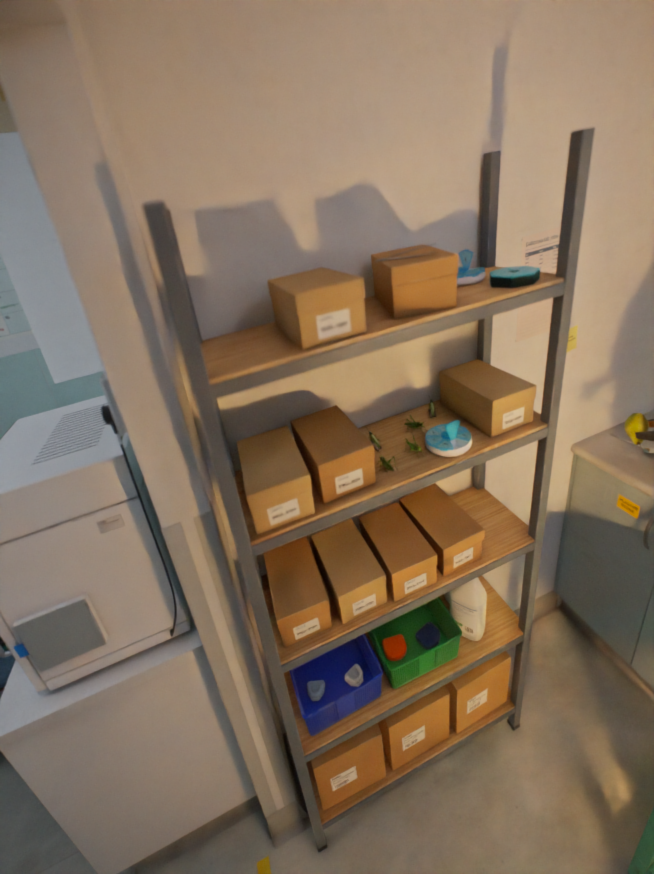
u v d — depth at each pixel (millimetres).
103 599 1072
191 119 870
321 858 1466
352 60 938
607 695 1756
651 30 1180
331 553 1234
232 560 1253
